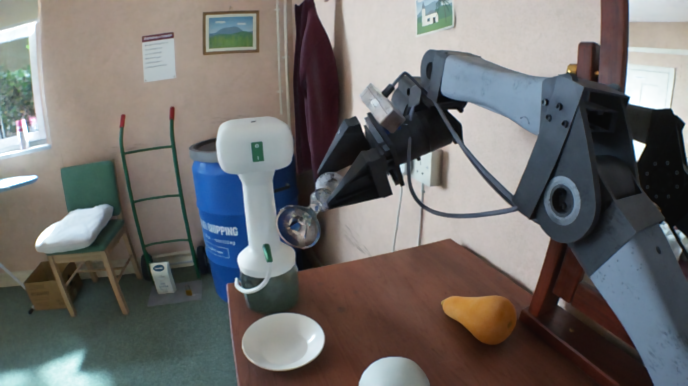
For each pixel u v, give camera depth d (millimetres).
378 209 1100
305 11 1150
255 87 1989
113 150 1780
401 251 654
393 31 829
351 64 1140
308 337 414
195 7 1691
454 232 717
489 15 501
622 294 161
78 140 1668
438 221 774
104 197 1721
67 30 1423
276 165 408
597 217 179
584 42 289
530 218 238
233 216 1525
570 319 380
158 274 1786
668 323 126
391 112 373
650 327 136
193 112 1902
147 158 1880
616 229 168
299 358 381
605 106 213
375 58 958
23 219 1630
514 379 326
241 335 429
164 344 1428
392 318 462
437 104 381
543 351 359
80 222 1417
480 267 578
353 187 444
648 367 133
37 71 1467
